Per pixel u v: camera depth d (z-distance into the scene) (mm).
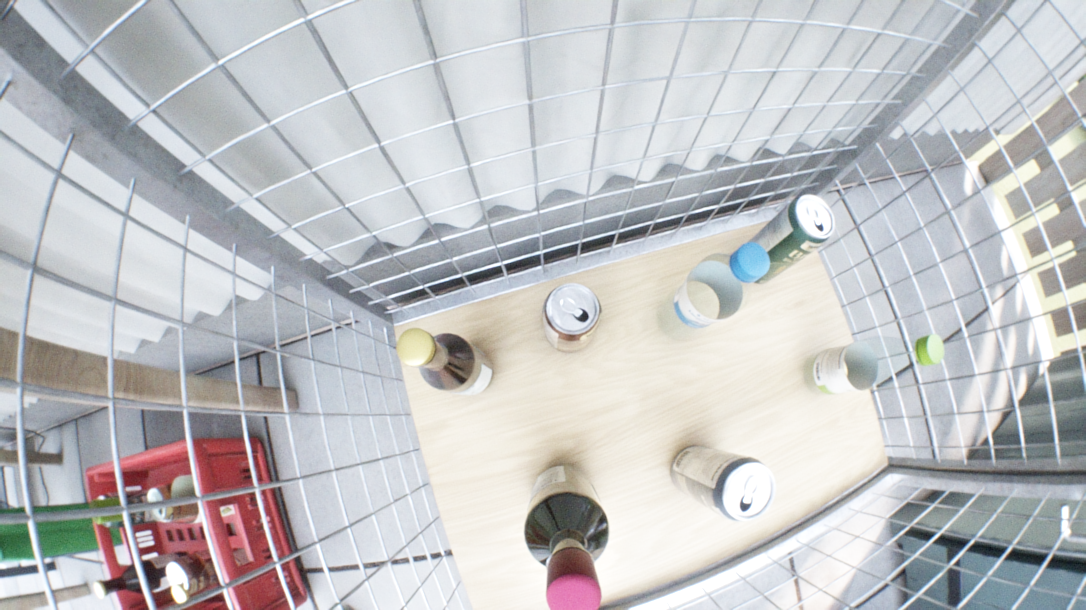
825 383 445
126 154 119
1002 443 430
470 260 540
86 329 302
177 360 497
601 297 532
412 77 226
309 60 189
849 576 471
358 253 428
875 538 487
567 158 398
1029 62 279
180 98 155
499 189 418
